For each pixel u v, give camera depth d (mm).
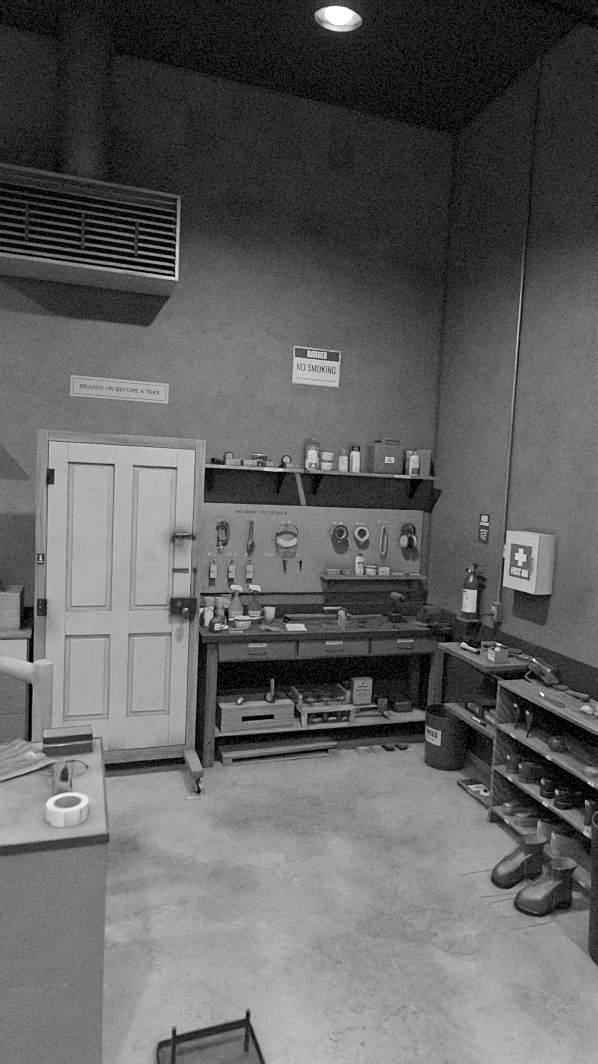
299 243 4651
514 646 4146
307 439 4802
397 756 4645
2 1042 1862
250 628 4465
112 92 3998
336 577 4835
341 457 4726
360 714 4765
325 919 2874
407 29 3835
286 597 4864
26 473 4235
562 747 3347
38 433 3765
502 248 4356
